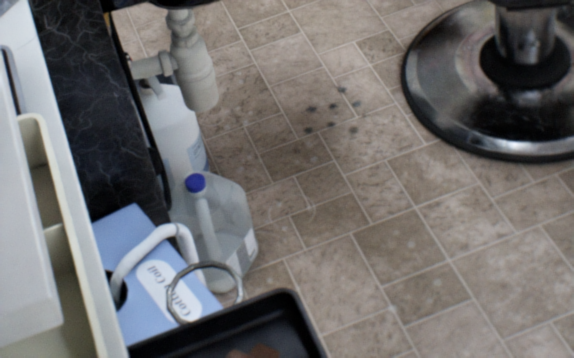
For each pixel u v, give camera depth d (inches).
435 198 85.54
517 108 89.45
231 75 102.10
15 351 27.53
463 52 96.07
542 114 88.51
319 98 97.30
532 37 88.87
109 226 67.07
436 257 80.97
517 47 89.98
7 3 40.12
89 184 68.31
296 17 107.34
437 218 83.91
